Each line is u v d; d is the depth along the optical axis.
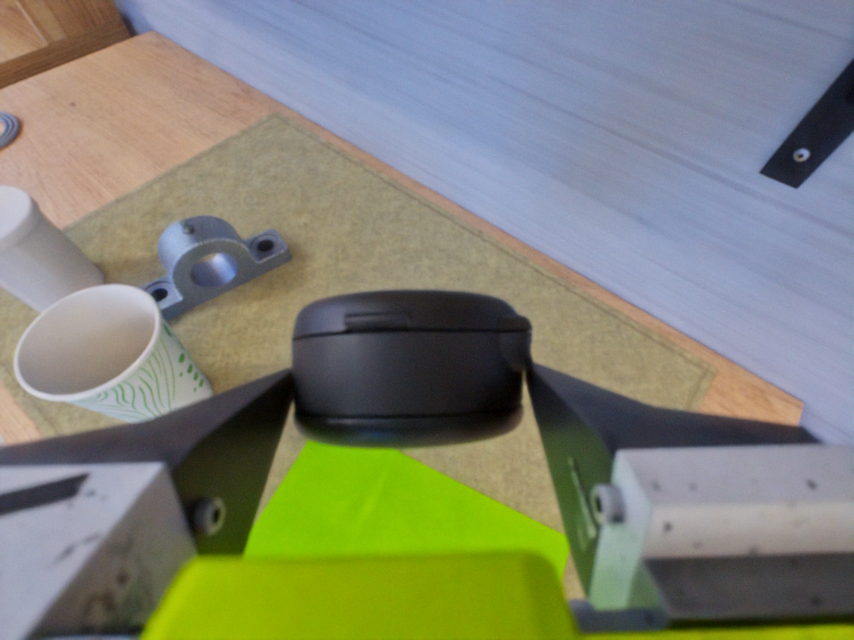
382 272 0.421
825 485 0.058
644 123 0.295
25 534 0.053
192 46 0.629
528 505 0.310
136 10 0.666
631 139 0.308
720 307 0.354
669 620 0.052
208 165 0.498
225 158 0.506
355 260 0.428
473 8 0.318
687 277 0.355
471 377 0.103
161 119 0.546
